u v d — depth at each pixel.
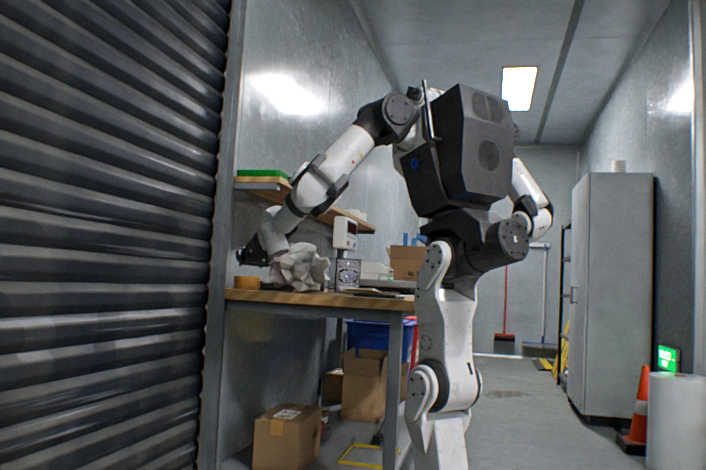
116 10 1.416
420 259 3.308
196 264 1.874
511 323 7.419
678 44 3.379
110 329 1.436
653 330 3.759
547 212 1.713
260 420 2.009
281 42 2.660
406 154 1.597
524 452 3.087
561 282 5.463
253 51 2.358
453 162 1.475
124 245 1.484
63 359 1.273
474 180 1.474
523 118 6.452
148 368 1.611
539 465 2.863
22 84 1.131
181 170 1.748
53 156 1.226
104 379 1.419
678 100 3.372
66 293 1.279
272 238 1.634
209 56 1.899
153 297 1.621
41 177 1.209
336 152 1.450
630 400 3.725
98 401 1.415
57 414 1.272
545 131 6.926
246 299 1.945
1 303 1.100
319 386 2.602
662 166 3.681
